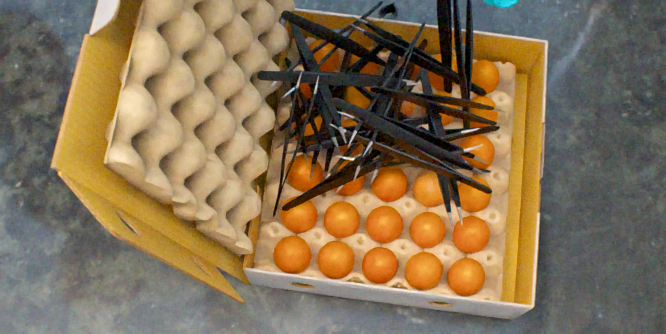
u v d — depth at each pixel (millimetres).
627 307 704
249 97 618
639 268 715
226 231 585
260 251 702
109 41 478
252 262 693
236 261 682
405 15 795
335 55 730
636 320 700
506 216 709
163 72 496
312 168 685
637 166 745
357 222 686
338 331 700
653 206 733
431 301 665
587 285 710
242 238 624
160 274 716
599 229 726
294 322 702
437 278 667
